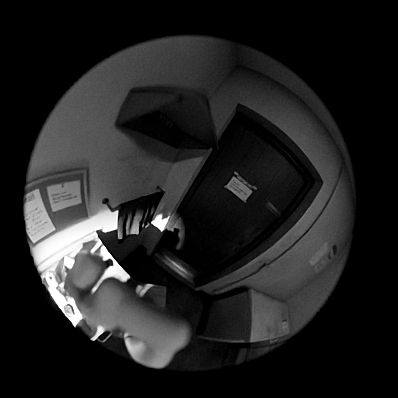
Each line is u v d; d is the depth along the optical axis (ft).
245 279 2.441
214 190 2.609
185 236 3.503
